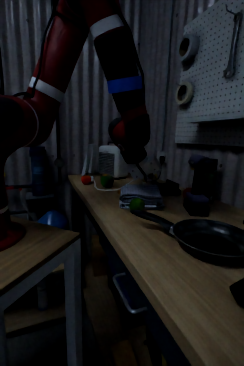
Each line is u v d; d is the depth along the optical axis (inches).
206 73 38.16
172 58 49.72
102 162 56.49
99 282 56.05
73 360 26.57
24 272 16.91
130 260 18.77
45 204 59.96
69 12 23.01
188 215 30.12
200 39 39.09
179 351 13.11
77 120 57.95
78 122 58.09
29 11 48.84
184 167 47.29
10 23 48.02
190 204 30.17
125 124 23.48
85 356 43.67
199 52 39.50
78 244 23.88
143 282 16.42
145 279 16.24
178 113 46.37
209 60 37.34
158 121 56.11
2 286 15.26
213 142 37.49
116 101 22.57
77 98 56.70
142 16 58.50
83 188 44.05
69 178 56.39
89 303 48.90
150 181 40.14
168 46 48.73
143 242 21.96
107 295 51.53
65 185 61.00
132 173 32.95
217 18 35.24
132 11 57.71
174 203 35.55
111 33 18.81
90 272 60.07
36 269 18.07
